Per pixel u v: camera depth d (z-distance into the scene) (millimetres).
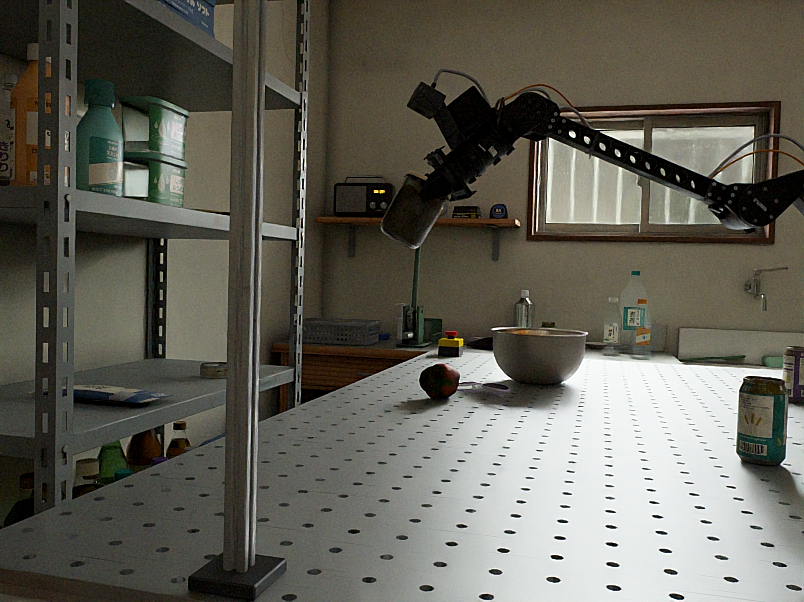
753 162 2842
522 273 2975
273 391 2726
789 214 2720
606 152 1153
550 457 1031
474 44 2997
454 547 679
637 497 853
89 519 726
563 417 1332
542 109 1129
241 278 578
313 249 3064
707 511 808
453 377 1486
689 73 2793
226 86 1629
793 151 2710
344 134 3150
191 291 2141
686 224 2910
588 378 1869
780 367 2677
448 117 1142
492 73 2982
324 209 3172
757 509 820
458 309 3046
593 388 1699
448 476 919
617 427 1256
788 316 2731
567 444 1116
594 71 2881
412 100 1117
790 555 683
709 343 2785
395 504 801
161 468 917
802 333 2705
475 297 3027
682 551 685
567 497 845
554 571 630
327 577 604
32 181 1091
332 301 3186
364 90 3122
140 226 1389
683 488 895
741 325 2773
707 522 777
